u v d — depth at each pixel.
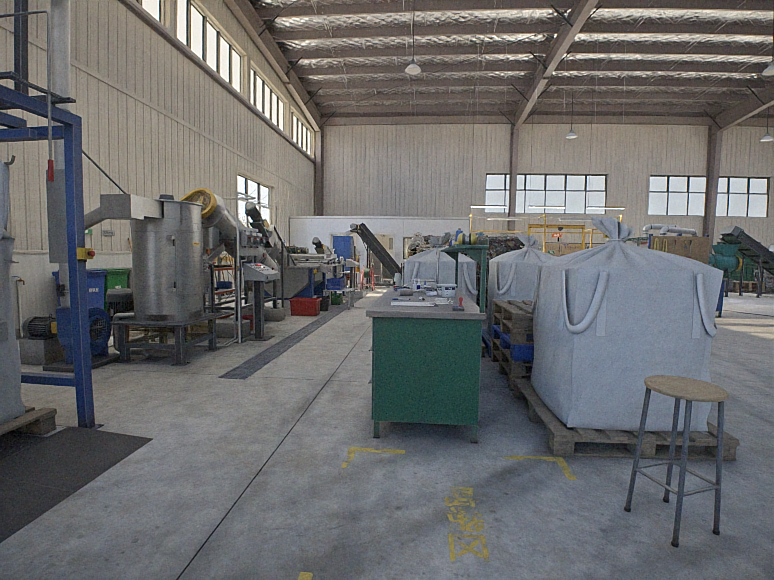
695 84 15.351
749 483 2.024
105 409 2.917
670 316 2.301
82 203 2.479
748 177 18.488
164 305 4.151
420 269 4.752
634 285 2.306
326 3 11.626
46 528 1.616
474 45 13.683
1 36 4.833
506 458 2.320
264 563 1.486
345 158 20.016
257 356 4.603
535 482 2.068
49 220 2.524
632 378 2.340
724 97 16.379
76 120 2.406
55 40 3.570
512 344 3.515
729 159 18.402
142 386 3.452
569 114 18.755
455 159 19.548
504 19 12.180
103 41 6.513
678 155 18.602
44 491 1.855
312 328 6.373
